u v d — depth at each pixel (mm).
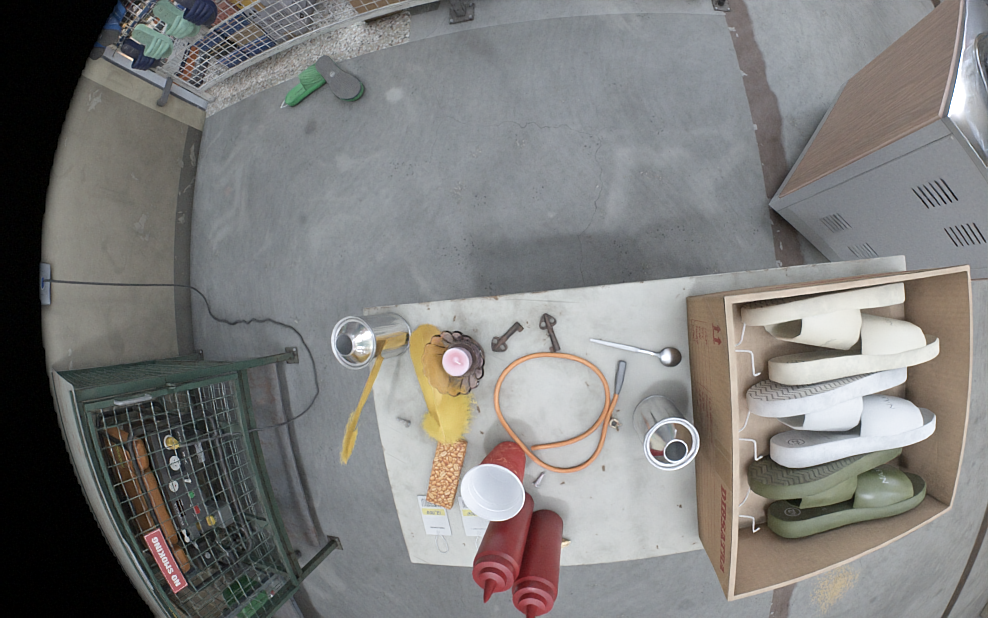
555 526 464
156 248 1056
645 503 502
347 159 1292
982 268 602
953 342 395
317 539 1156
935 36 564
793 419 462
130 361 845
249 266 1277
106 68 483
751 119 1297
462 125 1296
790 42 1312
